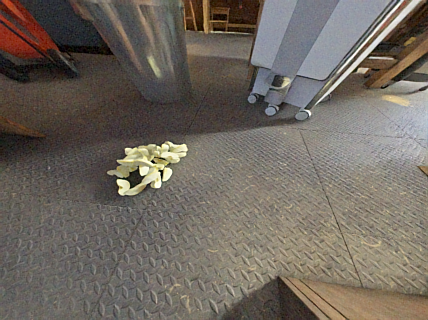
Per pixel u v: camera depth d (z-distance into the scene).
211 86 0.999
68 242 0.328
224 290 0.280
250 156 0.536
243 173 0.480
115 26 0.460
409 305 0.237
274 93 0.625
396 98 0.944
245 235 0.349
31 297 0.266
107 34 0.493
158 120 0.686
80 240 0.331
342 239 0.349
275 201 0.413
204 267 0.303
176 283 0.285
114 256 0.312
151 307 0.261
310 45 0.404
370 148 0.587
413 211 0.404
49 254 0.311
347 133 0.656
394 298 0.256
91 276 0.288
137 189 0.405
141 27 0.465
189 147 0.560
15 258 0.305
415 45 0.780
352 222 0.378
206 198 0.413
